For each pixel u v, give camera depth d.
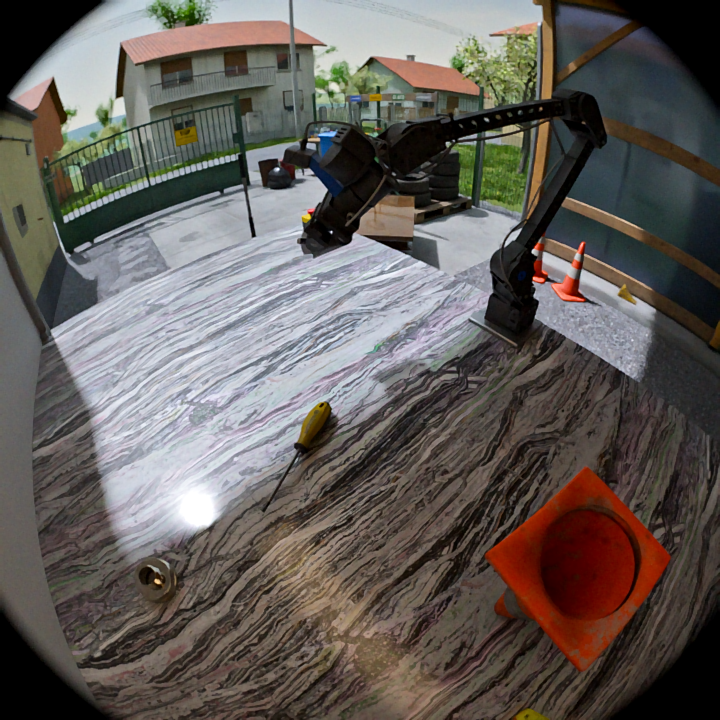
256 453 0.543
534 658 0.276
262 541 0.429
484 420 0.580
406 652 0.310
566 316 2.387
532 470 0.496
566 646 0.143
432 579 0.383
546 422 0.566
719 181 1.245
